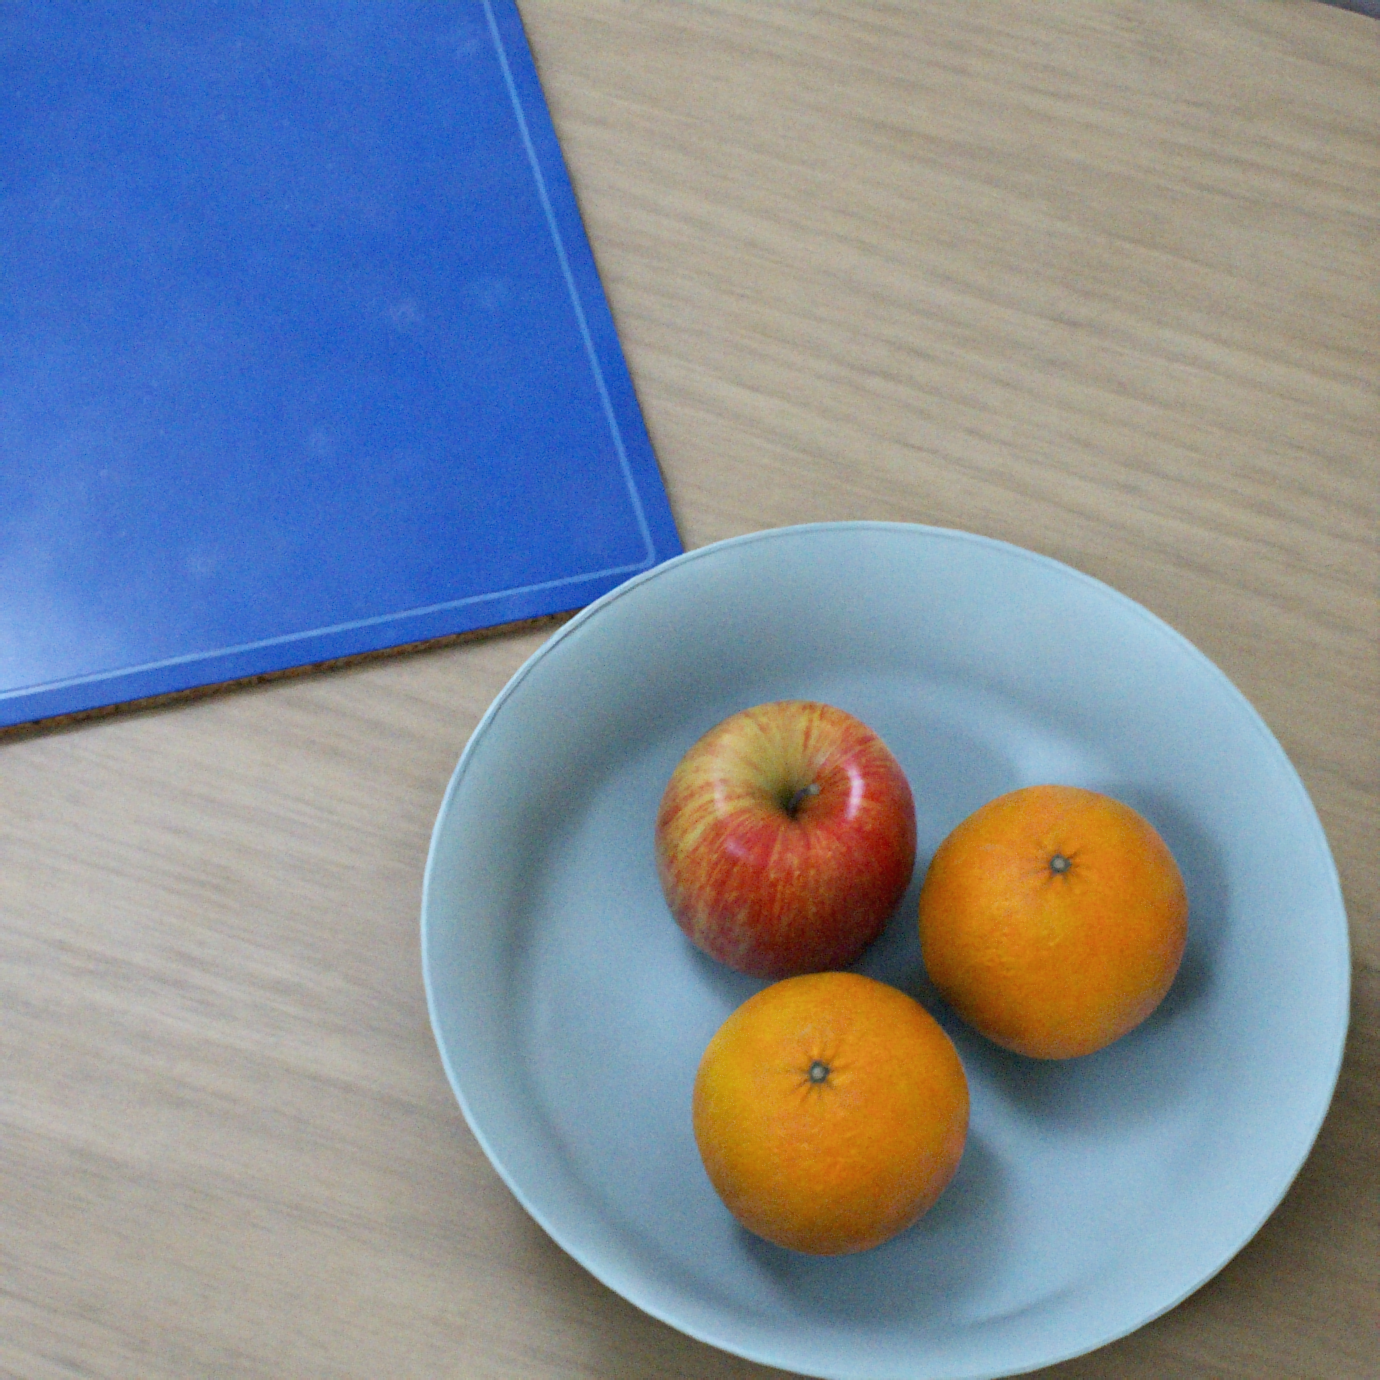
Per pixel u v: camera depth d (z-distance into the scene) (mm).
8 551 890
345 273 940
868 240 964
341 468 908
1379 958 859
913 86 993
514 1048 806
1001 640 857
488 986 804
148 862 854
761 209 967
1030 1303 786
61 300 931
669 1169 812
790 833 799
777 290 953
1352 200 981
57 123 961
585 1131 808
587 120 980
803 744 811
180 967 840
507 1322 799
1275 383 947
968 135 985
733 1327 748
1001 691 865
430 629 885
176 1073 826
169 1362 790
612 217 963
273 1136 819
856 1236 772
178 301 933
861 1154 757
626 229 961
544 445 916
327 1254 805
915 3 1009
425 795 868
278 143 962
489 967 807
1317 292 963
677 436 927
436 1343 795
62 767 866
